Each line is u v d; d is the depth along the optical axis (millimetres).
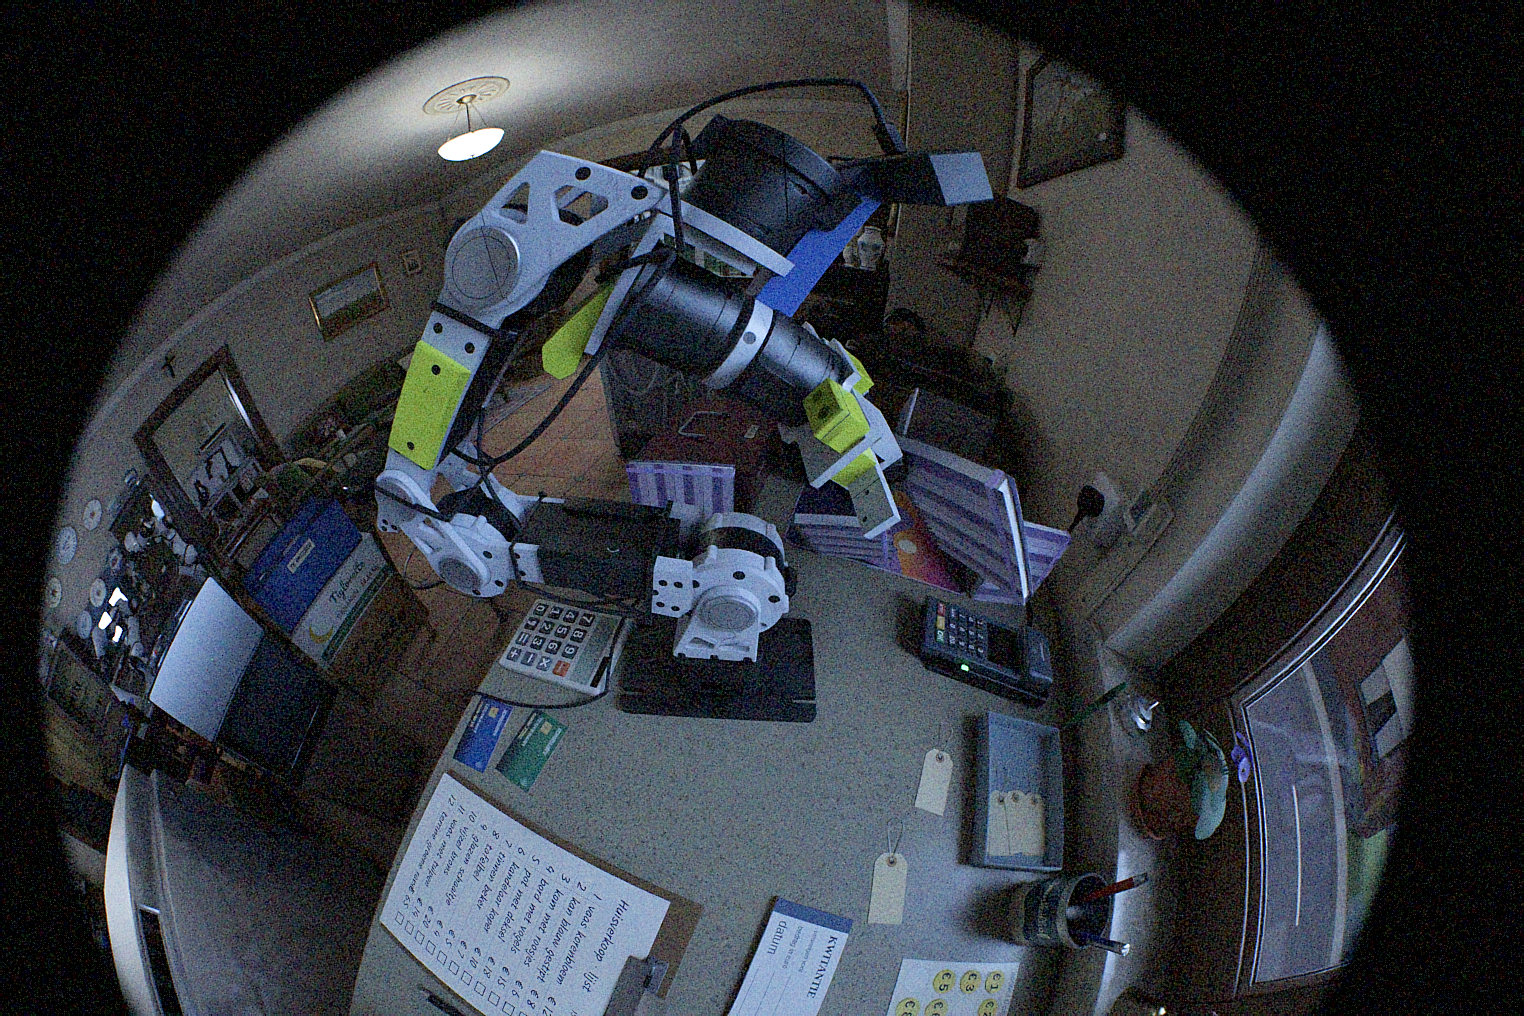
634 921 303
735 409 609
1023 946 266
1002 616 481
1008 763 369
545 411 2526
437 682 1286
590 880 321
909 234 762
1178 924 169
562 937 291
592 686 415
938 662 429
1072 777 357
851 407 152
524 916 298
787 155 59
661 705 408
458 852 325
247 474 2371
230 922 192
